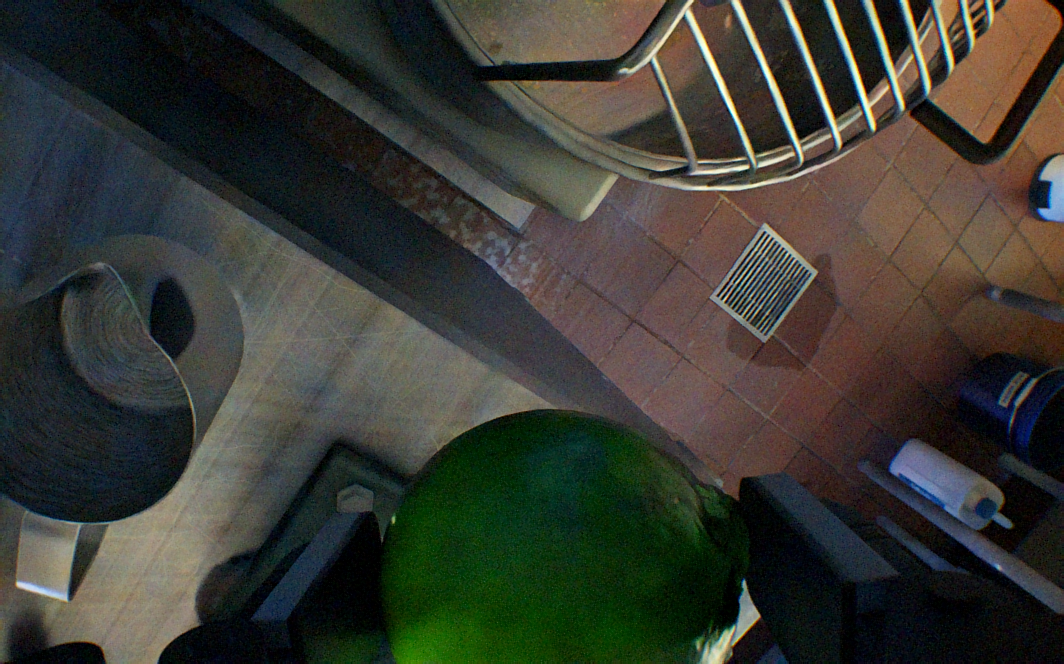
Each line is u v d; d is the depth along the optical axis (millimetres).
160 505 268
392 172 1121
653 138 545
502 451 88
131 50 531
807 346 1344
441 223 1159
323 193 452
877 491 1514
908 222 1285
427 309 296
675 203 1204
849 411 1417
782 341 1331
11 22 286
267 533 278
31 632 281
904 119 1212
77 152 221
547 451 85
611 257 1221
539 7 565
